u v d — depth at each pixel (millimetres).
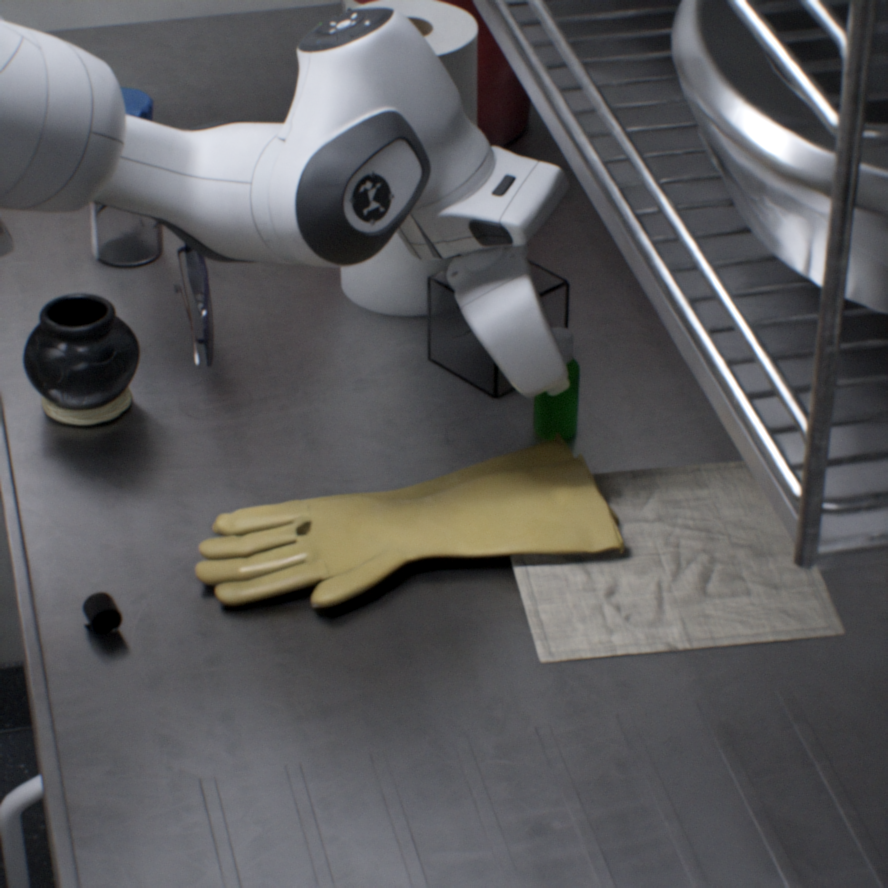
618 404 1897
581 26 1473
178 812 1520
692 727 1586
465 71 1905
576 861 1485
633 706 1603
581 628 1668
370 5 1952
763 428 1049
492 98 2201
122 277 2055
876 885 1469
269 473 1820
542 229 2122
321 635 1664
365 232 1633
